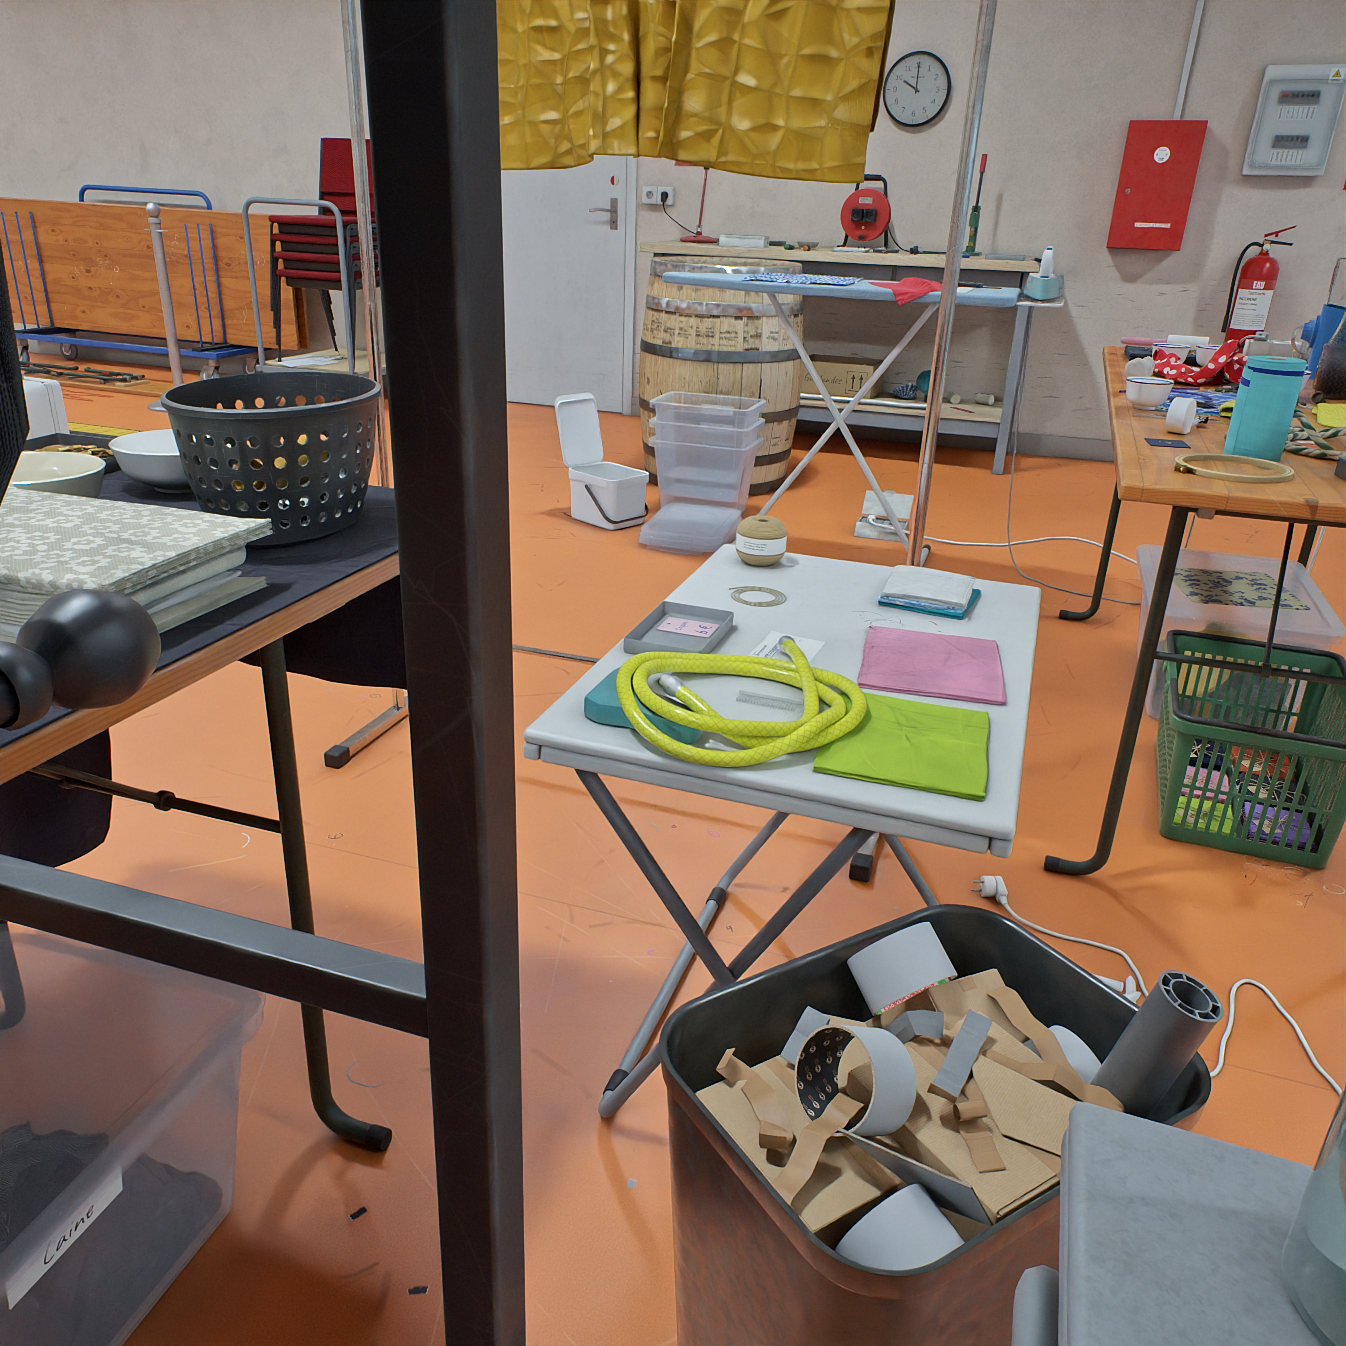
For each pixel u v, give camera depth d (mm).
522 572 3523
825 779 1088
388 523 1265
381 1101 1477
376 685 1580
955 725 1194
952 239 1787
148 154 6463
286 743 1203
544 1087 1509
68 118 6548
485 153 156
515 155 1956
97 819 1820
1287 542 1895
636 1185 1367
